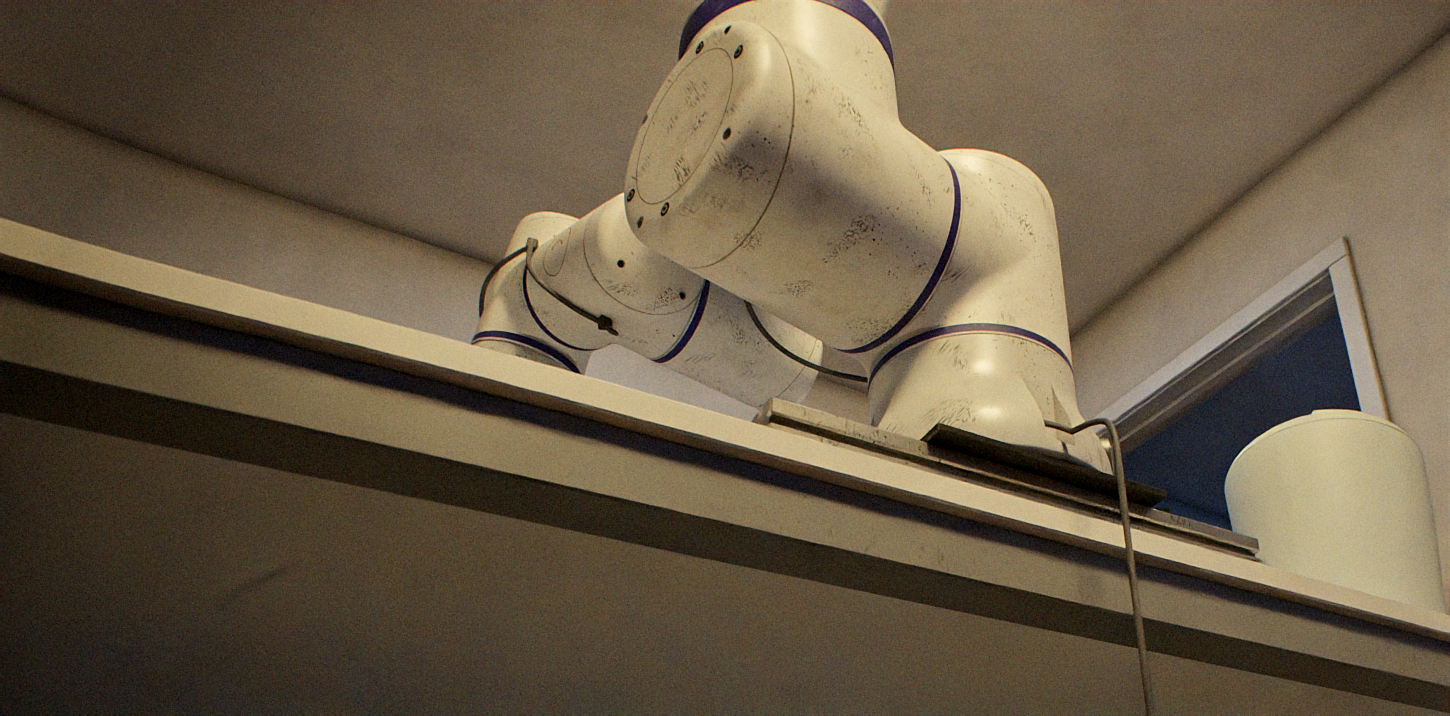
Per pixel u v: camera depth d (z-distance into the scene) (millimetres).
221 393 508
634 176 778
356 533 703
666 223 727
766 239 737
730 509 633
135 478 628
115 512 659
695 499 623
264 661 875
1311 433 1128
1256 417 3688
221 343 515
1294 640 862
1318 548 1096
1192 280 2882
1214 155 2660
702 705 1018
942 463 737
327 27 2188
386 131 2440
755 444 646
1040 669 983
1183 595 813
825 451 671
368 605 796
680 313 985
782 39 753
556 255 954
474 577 766
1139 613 679
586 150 2539
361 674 909
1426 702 982
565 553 742
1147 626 794
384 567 746
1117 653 959
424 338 560
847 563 679
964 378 796
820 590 814
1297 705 1111
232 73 2268
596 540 729
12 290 476
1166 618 795
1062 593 749
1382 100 2476
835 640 899
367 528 698
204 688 918
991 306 825
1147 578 799
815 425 691
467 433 566
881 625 877
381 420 545
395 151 2494
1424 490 1134
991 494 732
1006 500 737
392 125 2426
